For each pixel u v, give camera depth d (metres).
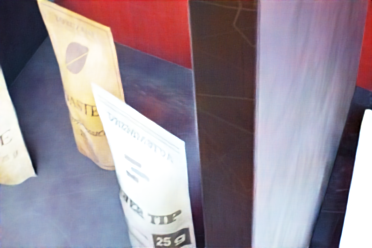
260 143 0.154
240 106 0.142
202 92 0.147
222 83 0.140
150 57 0.585
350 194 0.401
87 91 0.451
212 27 0.131
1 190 0.498
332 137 0.364
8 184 0.502
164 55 0.579
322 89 0.258
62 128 0.537
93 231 0.465
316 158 0.299
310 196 0.315
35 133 0.536
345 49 0.321
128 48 0.597
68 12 0.421
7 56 0.564
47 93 0.568
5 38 0.555
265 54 0.137
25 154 0.487
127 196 0.396
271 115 0.160
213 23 0.130
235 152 0.154
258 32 0.126
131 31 0.583
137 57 0.587
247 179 0.159
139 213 0.393
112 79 0.443
